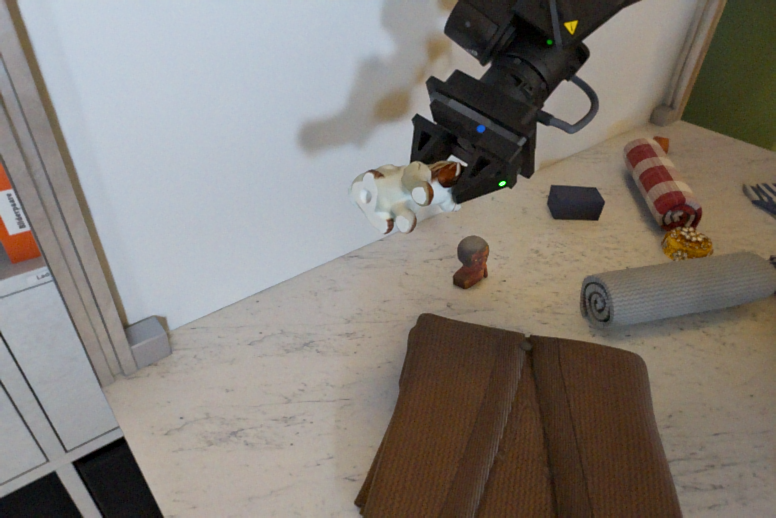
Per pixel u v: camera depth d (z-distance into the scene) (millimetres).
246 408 564
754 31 2332
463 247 710
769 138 2428
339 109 651
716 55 2480
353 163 710
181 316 649
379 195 414
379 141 722
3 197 649
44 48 427
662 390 610
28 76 396
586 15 392
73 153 480
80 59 447
